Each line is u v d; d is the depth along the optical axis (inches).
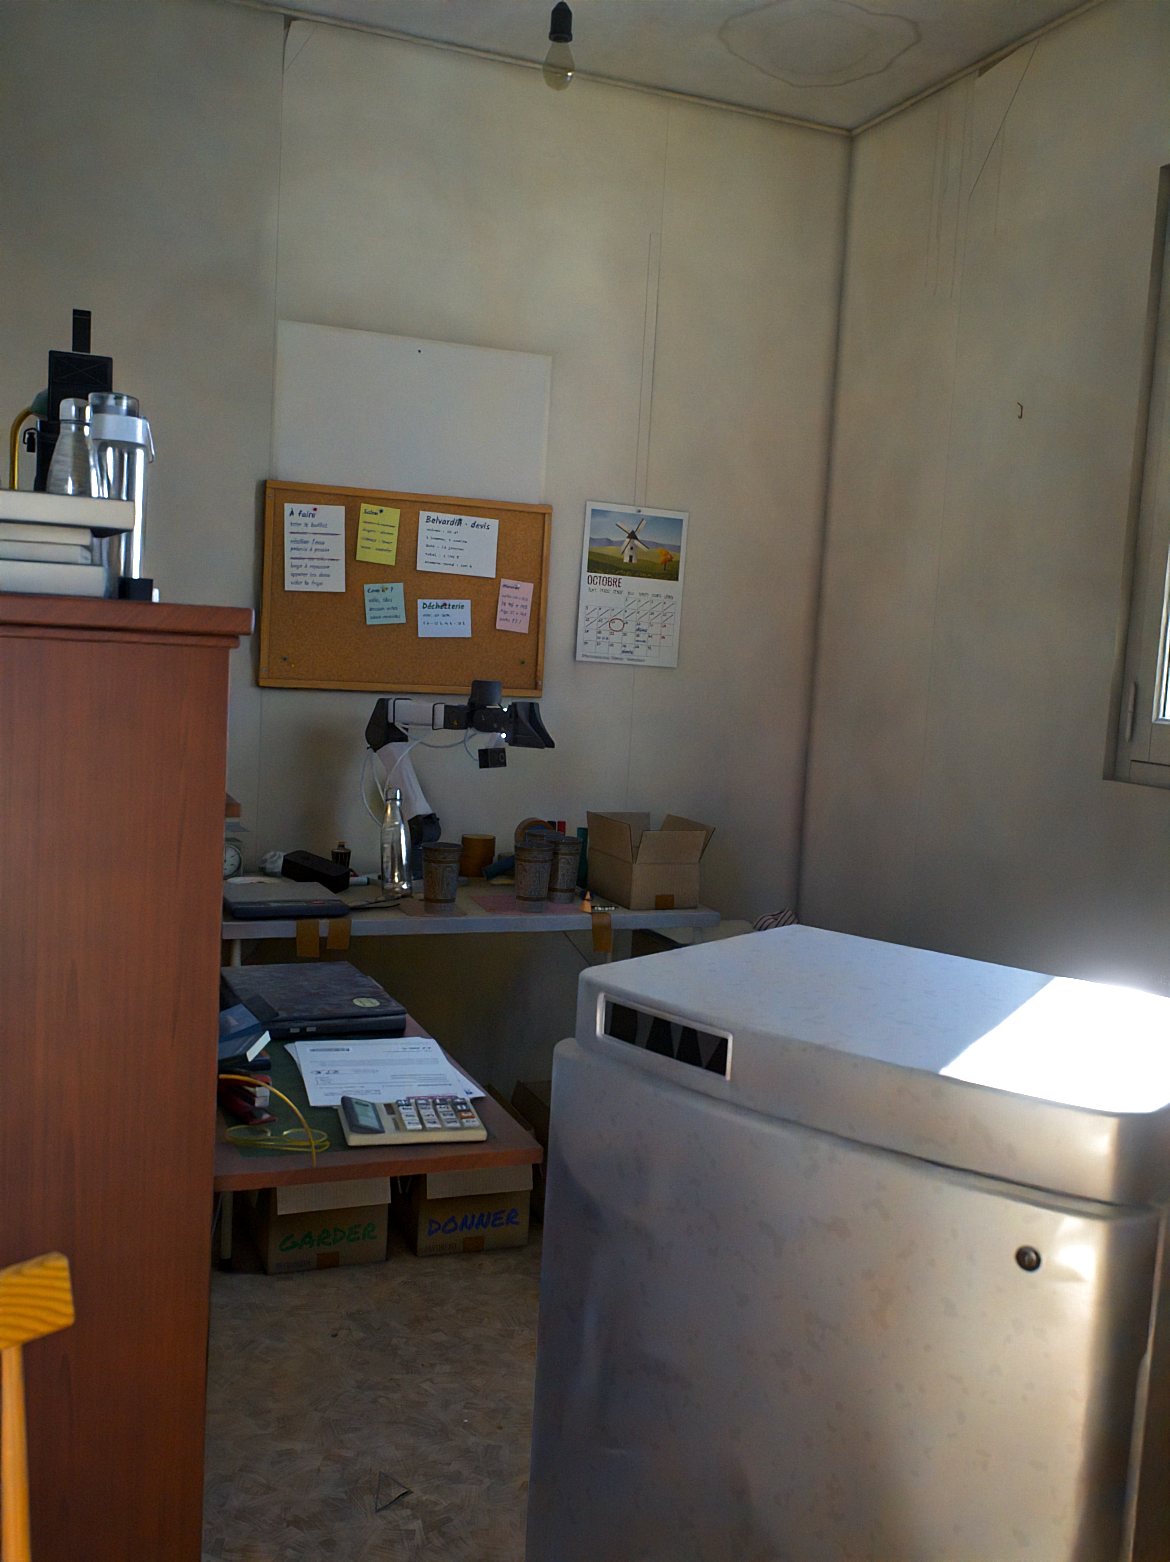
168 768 60.89
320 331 138.95
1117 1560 55.09
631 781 156.83
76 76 128.45
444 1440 98.48
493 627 148.31
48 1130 60.78
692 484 155.43
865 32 132.09
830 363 159.96
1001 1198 55.16
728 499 157.24
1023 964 129.87
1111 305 120.77
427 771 148.08
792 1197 60.44
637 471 152.83
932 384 143.68
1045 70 128.81
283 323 137.58
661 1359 65.61
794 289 157.26
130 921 61.04
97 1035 61.08
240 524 138.26
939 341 142.72
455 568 145.93
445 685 147.12
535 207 145.43
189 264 133.81
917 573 145.57
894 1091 58.66
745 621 159.75
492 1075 154.74
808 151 155.97
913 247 146.99
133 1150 62.21
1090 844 122.18
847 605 157.40
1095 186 122.73
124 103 130.17
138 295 132.48
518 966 154.39
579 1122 69.30
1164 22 115.72
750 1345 62.13
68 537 60.49
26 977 59.74
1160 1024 67.71
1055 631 126.57
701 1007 65.96
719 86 146.92
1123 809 118.69
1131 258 118.72
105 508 60.24
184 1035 62.45
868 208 154.68
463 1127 70.83
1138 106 118.23
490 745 133.64
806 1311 60.25
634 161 148.76
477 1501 91.82
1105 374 121.31
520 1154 70.15
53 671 58.75
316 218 137.59
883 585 151.09
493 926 126.42
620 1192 67.21
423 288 142.17
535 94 144.09
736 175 153.17
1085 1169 54.63
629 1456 67.28
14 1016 59.74
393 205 140.14
